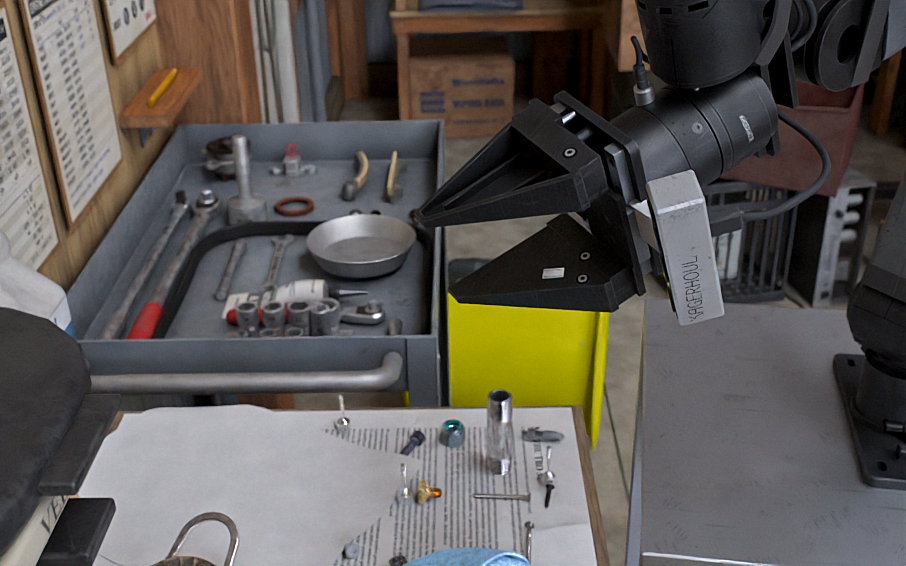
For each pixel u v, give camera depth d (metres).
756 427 0.924
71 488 0.383
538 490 0.874
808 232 2.873
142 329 1.263
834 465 0.875
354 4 4.389
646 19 0.560
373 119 4.333
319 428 0.957
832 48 0.614
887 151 3.898
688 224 0.522
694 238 0.529
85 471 0.393
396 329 1.276
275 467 0.908
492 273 0.627
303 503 0.865
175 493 0.880
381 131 1.770
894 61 3.908
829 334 1.057
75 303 1.275
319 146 1.784
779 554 0.785
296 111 2.904
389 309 1.346
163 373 1.177
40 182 1.199
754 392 0.971
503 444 0.875
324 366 1.171
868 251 3.191
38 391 0.426
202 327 1.317
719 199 2.945
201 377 1.088
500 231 3.371
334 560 0.803
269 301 1.273
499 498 0.866
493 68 3.998
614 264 0.602
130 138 1.559
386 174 1.742
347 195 1.642
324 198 1.661
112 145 1.446
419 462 0.893
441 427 0.954
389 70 4.522
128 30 1.525
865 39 0.624
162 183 1.651
